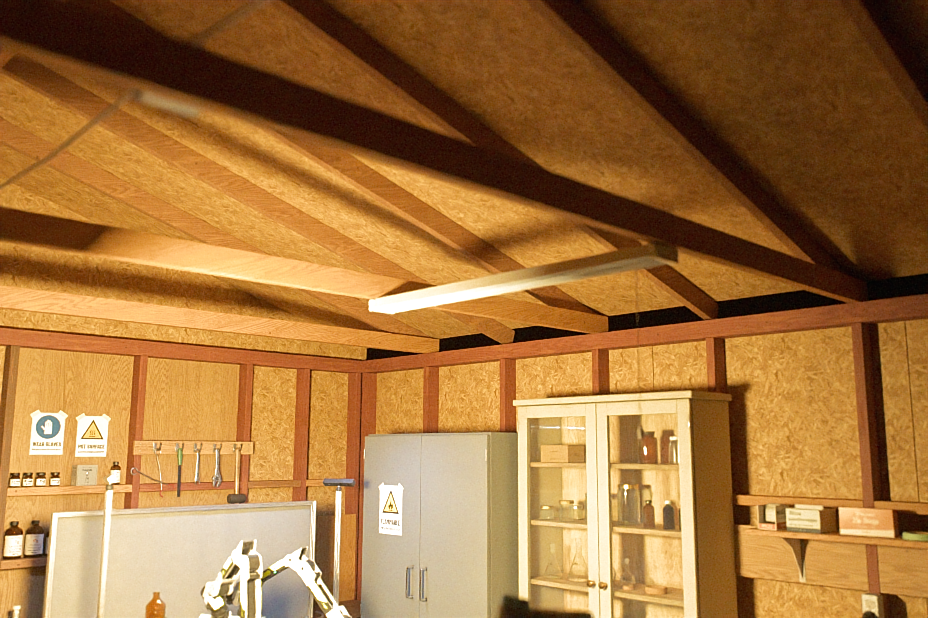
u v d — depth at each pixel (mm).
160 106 1378
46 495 4039
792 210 2882
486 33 2354
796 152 2573
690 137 2490
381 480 4333
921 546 2730
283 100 1456
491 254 3620
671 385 3798
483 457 3829
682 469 3272
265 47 2628
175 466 4498
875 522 2920
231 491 4706
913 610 2988
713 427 3389
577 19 2156
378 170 3216
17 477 3960
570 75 2450
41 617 3965
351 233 3816
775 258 2707
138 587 3627
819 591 3229
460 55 2468
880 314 3096
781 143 2546
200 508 3838
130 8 2583
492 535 3782
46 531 4021
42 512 4018
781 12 2059
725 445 3438
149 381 4450
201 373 4659
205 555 3852
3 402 3910
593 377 4005
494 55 2436
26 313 4066
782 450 3395
